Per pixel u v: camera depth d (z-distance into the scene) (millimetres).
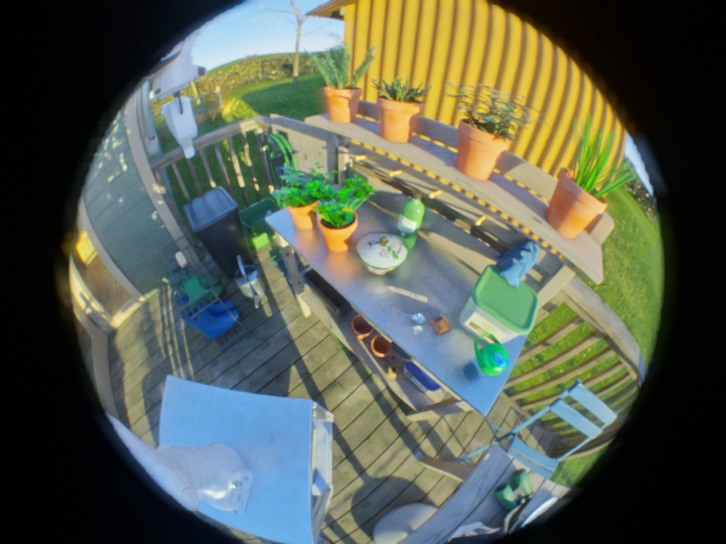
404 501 844
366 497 862
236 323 1369
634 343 407
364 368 1342
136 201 1029
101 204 754
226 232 1371
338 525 726
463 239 748
